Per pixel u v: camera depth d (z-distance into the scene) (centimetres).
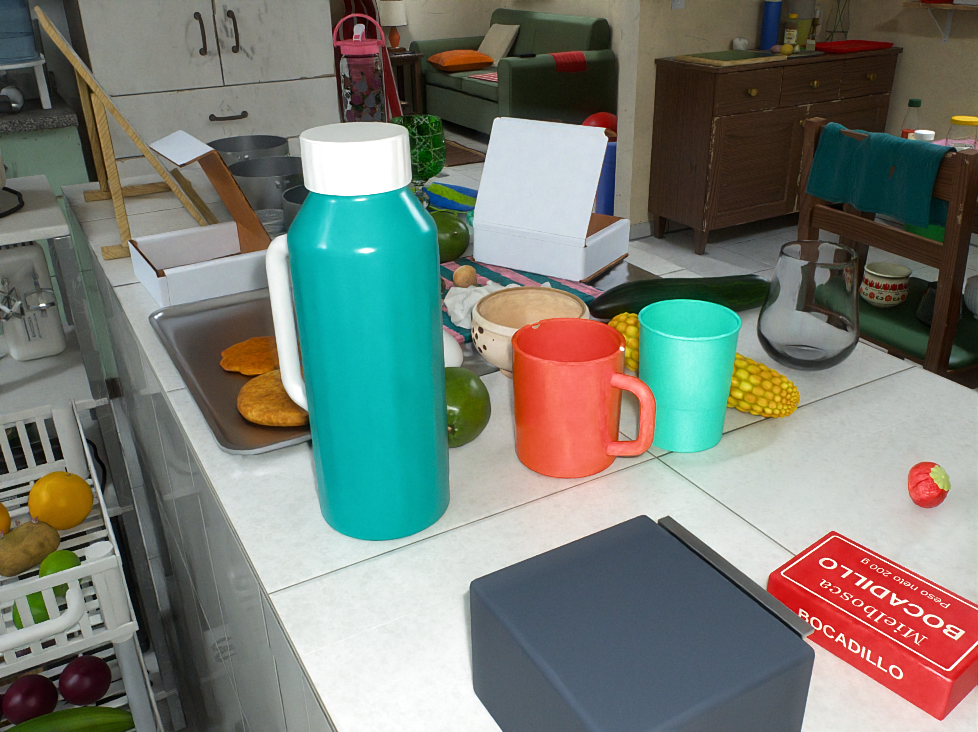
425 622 50.6
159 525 127.6
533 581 42.3
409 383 53.2
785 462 65.2
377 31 297.7
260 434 69.8
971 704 44.4
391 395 52.8
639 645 38.3
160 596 174.2
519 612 40.4
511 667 40.2
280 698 59.7
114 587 91.0
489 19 687.9
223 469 65.9
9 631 93.5
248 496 62.6
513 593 41.6
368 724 44.1
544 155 99.2
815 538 56.9
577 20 582.7
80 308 122.5
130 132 102.9
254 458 67.2
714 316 67.7
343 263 49.0
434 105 649.9
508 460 66.2
